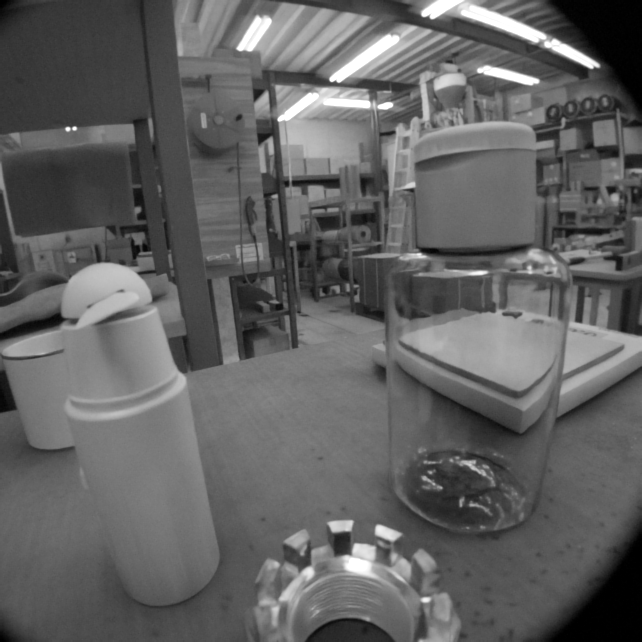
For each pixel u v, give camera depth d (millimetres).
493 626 90
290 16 4073
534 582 100
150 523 101
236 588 115
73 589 115
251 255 2109
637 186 4001
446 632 67
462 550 119
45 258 6185
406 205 5335
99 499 100
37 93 474
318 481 165
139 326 96
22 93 462
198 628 101
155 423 97
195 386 285
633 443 154
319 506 149
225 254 1999
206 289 387
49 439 204
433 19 4026
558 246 3851
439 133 105
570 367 193
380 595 91
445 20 4091
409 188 5096
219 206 1987
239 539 136
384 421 209
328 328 3652
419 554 83
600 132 4939
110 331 91
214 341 402
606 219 5191
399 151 5508
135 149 757
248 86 1913
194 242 373
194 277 380
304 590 90
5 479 181
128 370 94
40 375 195
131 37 378
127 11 326
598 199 5138
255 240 2080
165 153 346
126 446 94
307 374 287
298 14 3974
